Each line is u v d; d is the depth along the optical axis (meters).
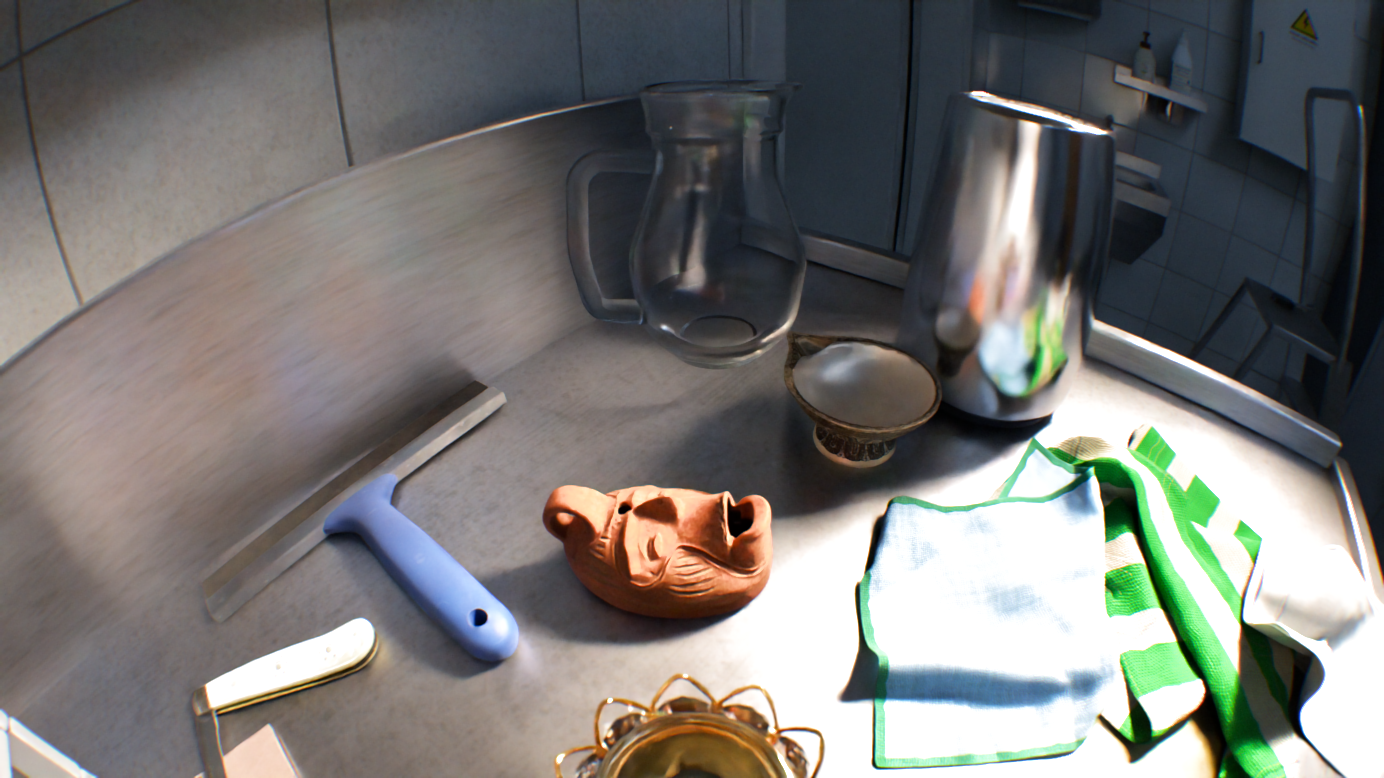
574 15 0.363
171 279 0.187
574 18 0.365
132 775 0.109
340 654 0.197
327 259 0.265
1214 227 1.114
